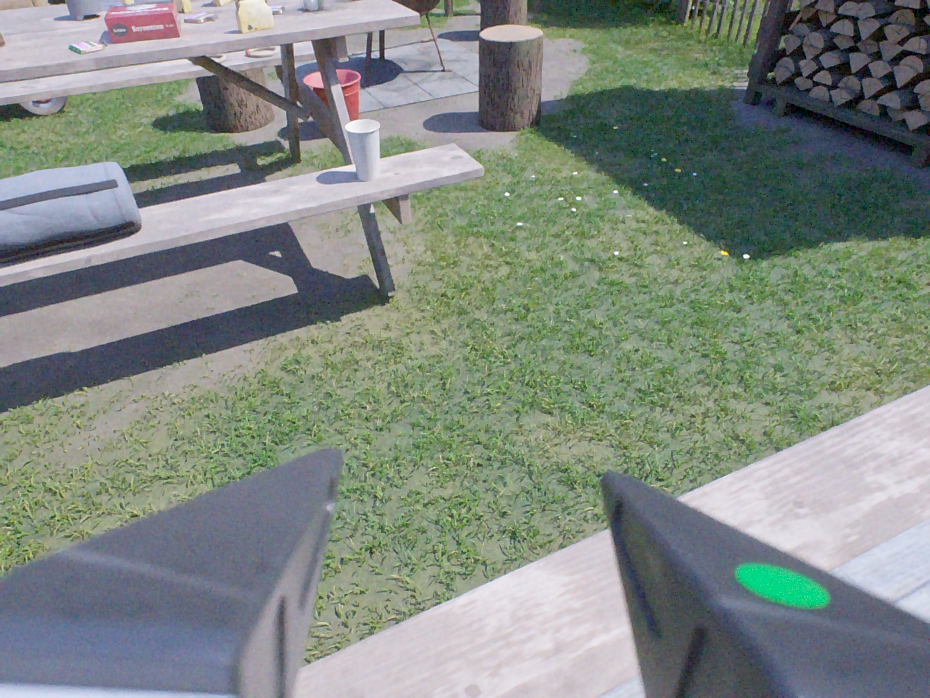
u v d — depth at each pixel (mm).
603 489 112
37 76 1485
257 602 60
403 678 270
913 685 57
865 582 293
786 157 2695
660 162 2710
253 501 85
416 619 290
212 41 1598
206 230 1455
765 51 3055
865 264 2027
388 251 2220
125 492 1413
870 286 1937
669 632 79
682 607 76
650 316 1862
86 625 54
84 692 53
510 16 4314
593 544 317
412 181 1616
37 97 2322
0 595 58
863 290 1930
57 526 1351
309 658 1121
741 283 1973
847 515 325
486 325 1839
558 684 266
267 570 66
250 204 1545
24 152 3044
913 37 2603
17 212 1291
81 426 1593
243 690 55
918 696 56
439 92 3558
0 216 1283
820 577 78
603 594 296
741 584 74
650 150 2809
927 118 2542
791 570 79
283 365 1748
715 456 1445
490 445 1484
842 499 333
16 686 53
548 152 2838
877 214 2270
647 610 89
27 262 1362
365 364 1738
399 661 276
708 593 71
